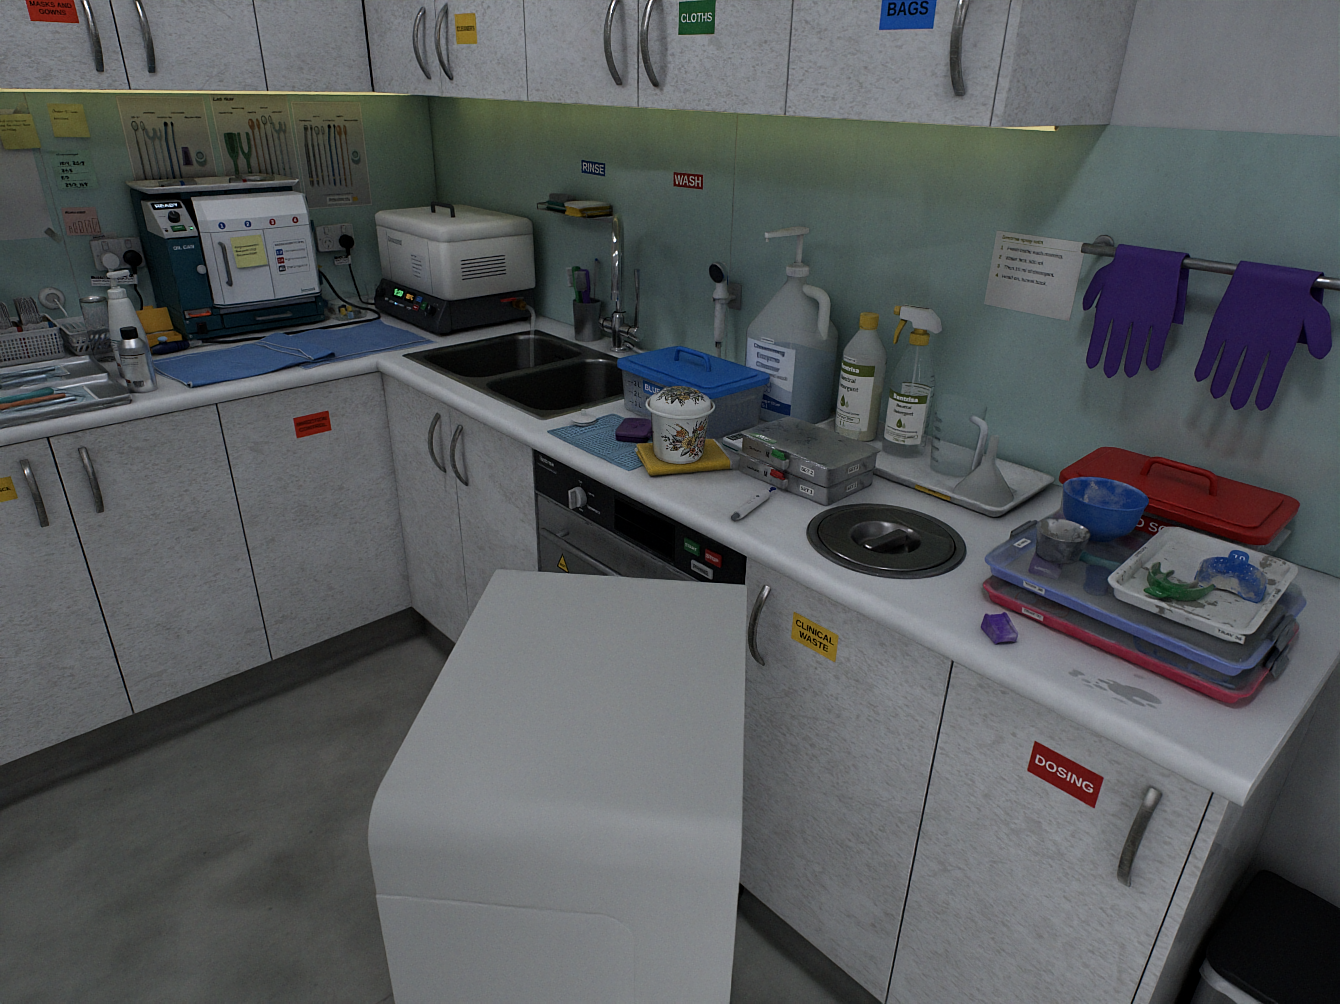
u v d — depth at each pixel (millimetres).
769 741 1512
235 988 1624
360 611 2452
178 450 1981
